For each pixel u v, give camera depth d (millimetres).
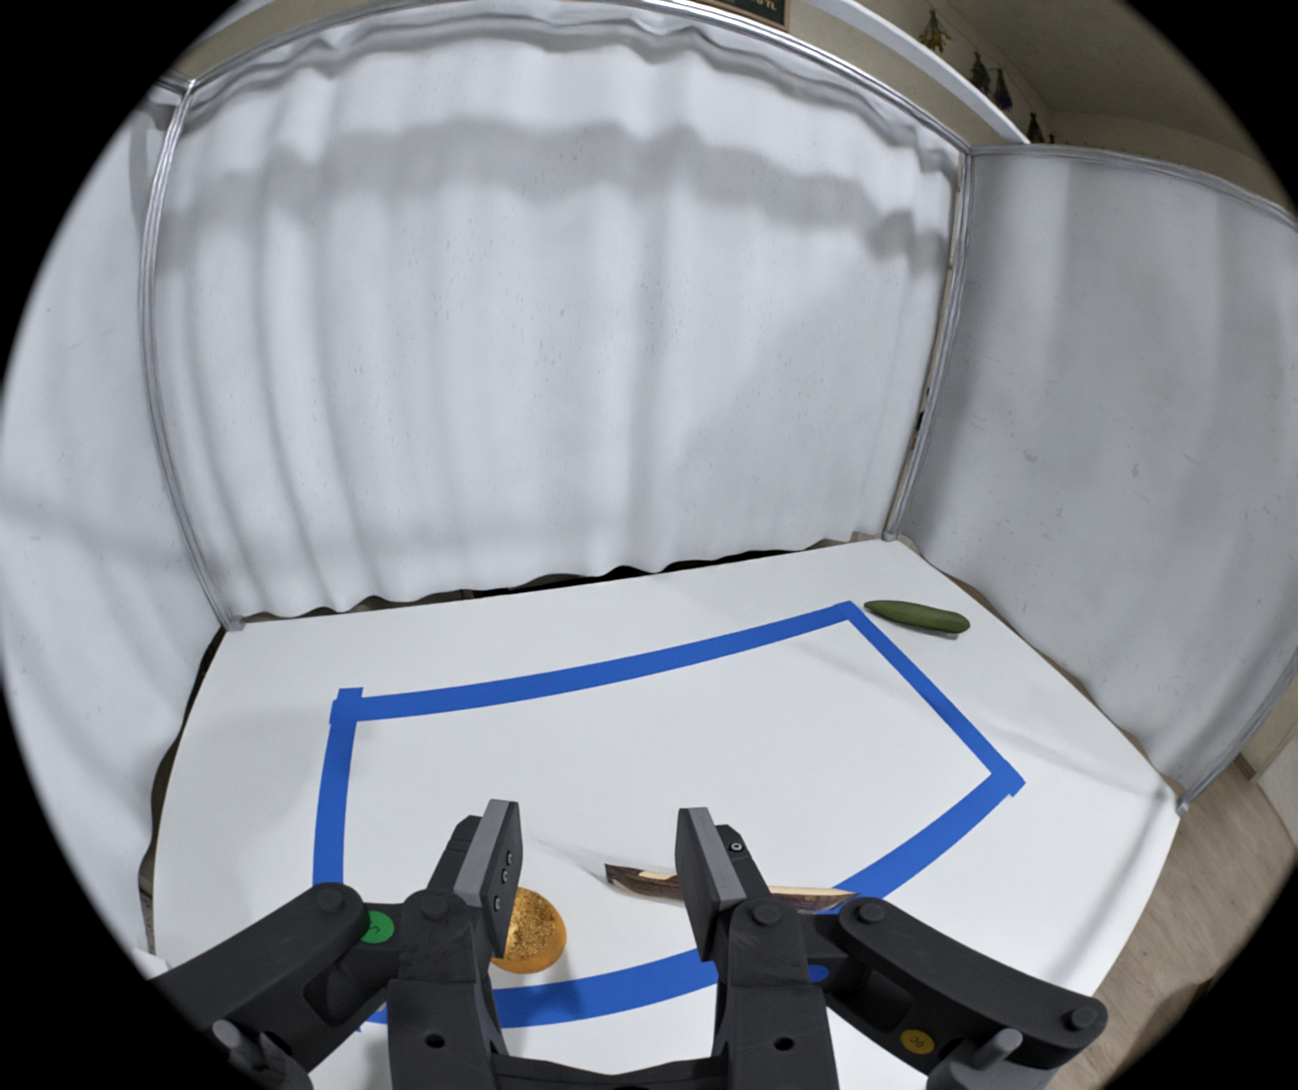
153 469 241
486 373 438
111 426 147
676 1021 165
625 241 424
